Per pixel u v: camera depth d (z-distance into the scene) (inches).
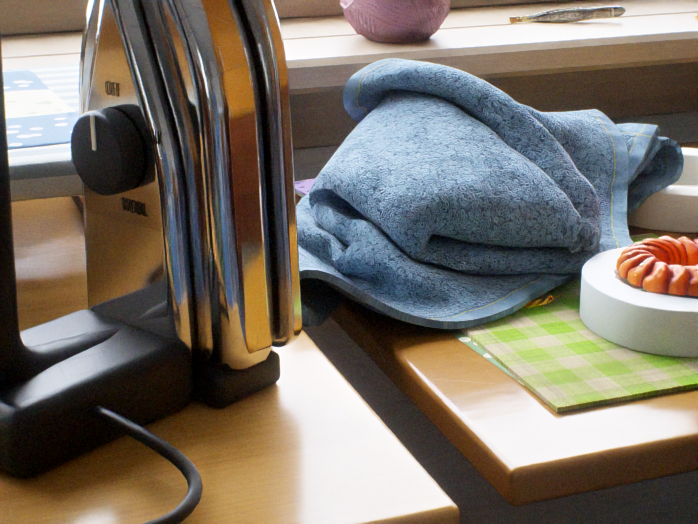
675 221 31.88
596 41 39.03
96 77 20.16
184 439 19.95
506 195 27.14
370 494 18.32
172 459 18.37
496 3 45.28
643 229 32.24
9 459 18.52
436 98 29.59
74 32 40.56
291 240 20.97
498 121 28.69
